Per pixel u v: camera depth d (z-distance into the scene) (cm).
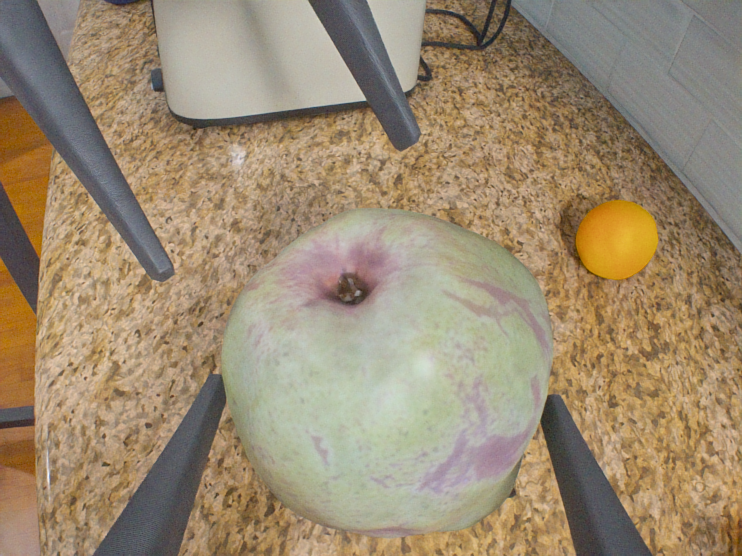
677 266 48.5
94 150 9.6
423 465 10.0
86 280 41.6
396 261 10.7
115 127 53.6
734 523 33.4
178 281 42.4
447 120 58.6
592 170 55.9
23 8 9.0
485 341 10.0
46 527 29.9
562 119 61.2
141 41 64.8
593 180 54.9
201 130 54.2
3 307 142.7
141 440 34.3
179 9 44.0
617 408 38.8
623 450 36.7
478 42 68.2
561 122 60.8
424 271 10.3
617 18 60.6
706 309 45.5
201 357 38.5
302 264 11.7
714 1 46.6
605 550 8.9
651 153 59.2
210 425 11.5
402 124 13.7
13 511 109.3
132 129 53.6
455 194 51.4
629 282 46.6
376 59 13.3
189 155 51.7
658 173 57.0
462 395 9.8
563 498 11.0
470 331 9.9
